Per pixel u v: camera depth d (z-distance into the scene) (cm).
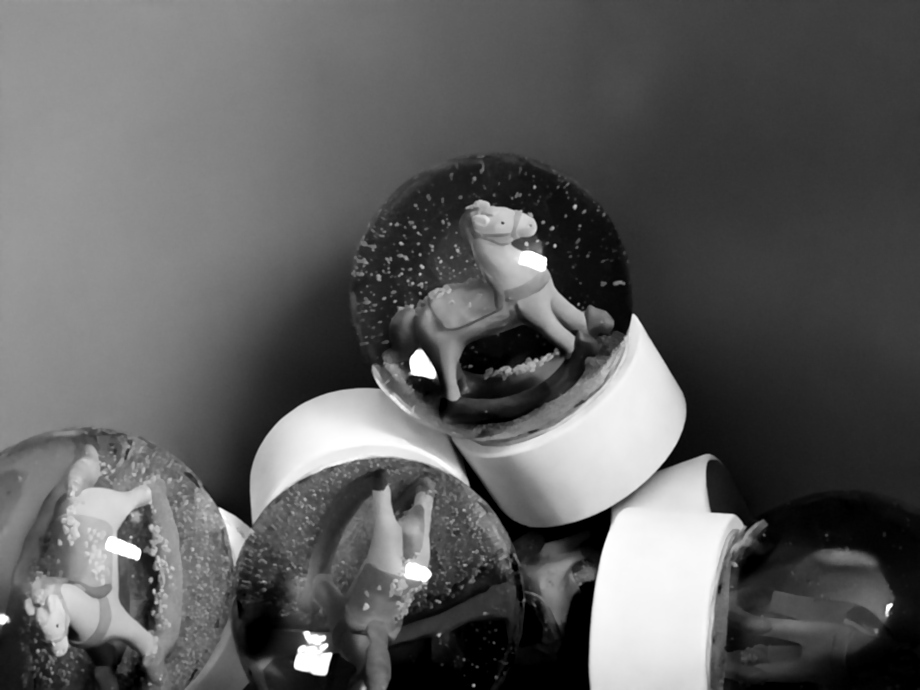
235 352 48.1
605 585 39.6
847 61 41.4
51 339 44.5
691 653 38.7
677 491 44.9
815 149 43.0
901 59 40.5
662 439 44.6
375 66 44.8
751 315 46.3
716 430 48.5
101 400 46.3
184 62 43.3
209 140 44.6
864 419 45.0
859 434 45.3
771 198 44.4
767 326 46.1
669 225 46.2
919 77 40.3
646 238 46.7
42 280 43.6
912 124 40.9
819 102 42.4
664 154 45.2
